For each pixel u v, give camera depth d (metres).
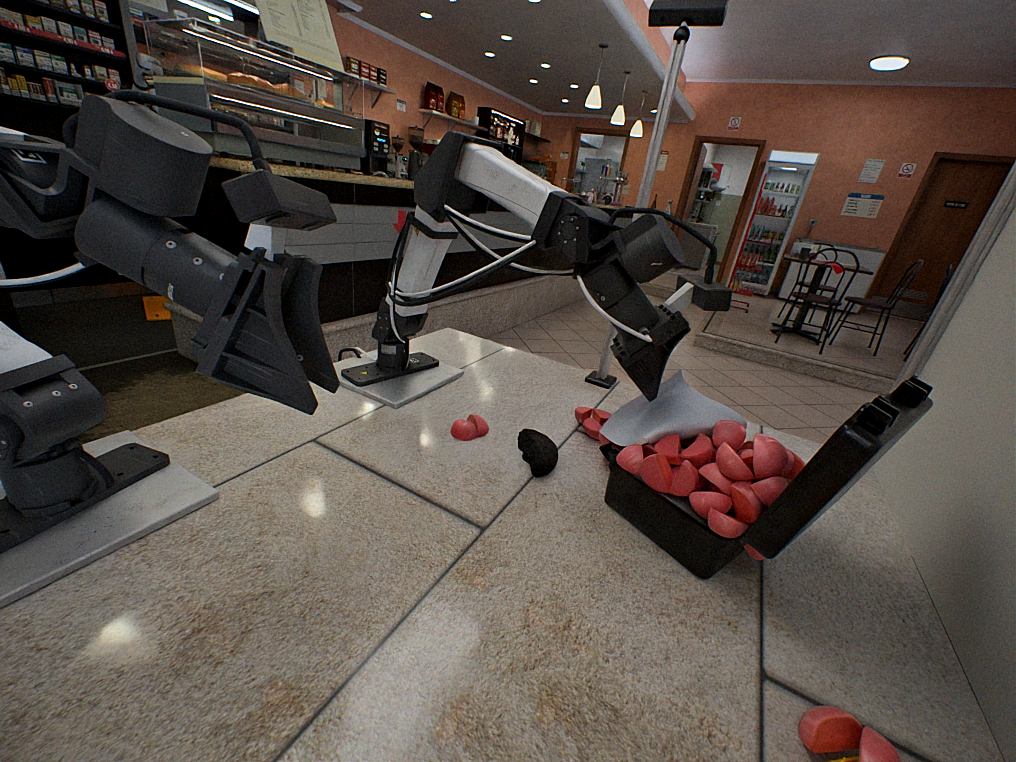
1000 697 0.388
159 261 0.321
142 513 0.470
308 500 0.536
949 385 0.640
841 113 5.946
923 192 5.860
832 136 6.060
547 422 0.798
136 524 0.455
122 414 1.669
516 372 0.997
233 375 0.341
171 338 2.366
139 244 0.318
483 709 0.348
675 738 0.347
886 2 3.780
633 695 0.373
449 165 0.610
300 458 0.609
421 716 0.338
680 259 0.506
